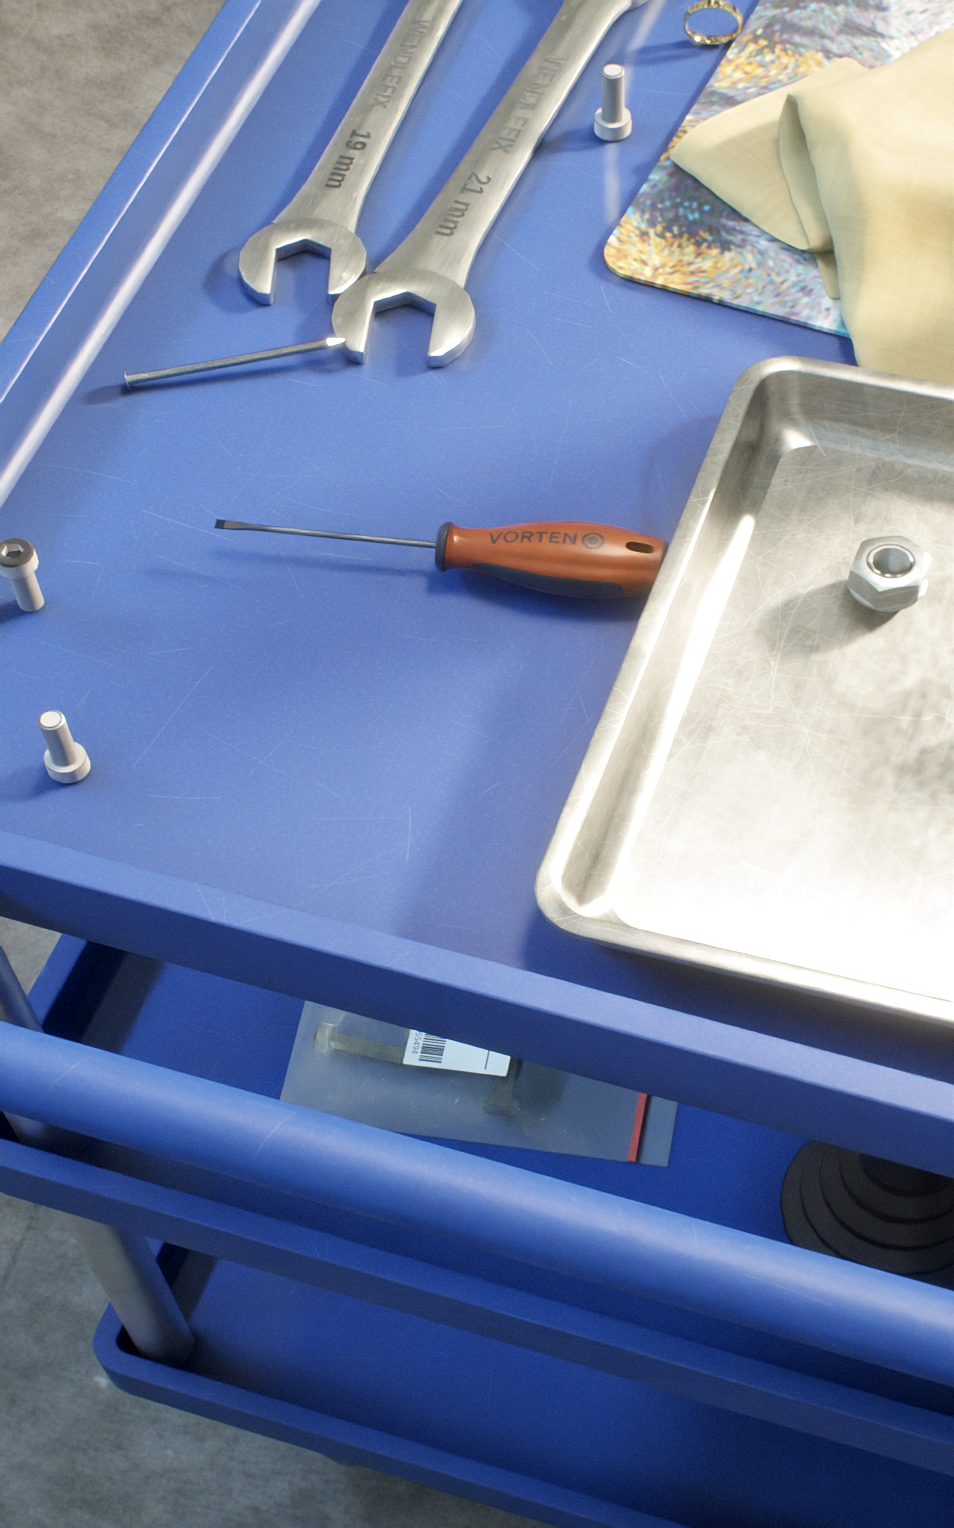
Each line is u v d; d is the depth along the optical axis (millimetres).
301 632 868
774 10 1017
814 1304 709
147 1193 1079
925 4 1016
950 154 933
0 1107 762
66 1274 1611
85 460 912
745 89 994
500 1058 1113
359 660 861
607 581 852
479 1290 1050
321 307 946
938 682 843
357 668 860
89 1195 1086
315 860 821
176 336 941
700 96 993
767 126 973
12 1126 1093
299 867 819
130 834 828
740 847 813
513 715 847
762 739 834
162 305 950
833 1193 1040
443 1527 1518
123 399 926
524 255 956
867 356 910
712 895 804
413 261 947
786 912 800
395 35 1011
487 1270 1086
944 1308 706
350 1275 1067
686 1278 716
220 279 956
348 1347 1406
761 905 801
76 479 907
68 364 931
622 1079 784
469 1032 790
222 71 980
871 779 824
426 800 831
